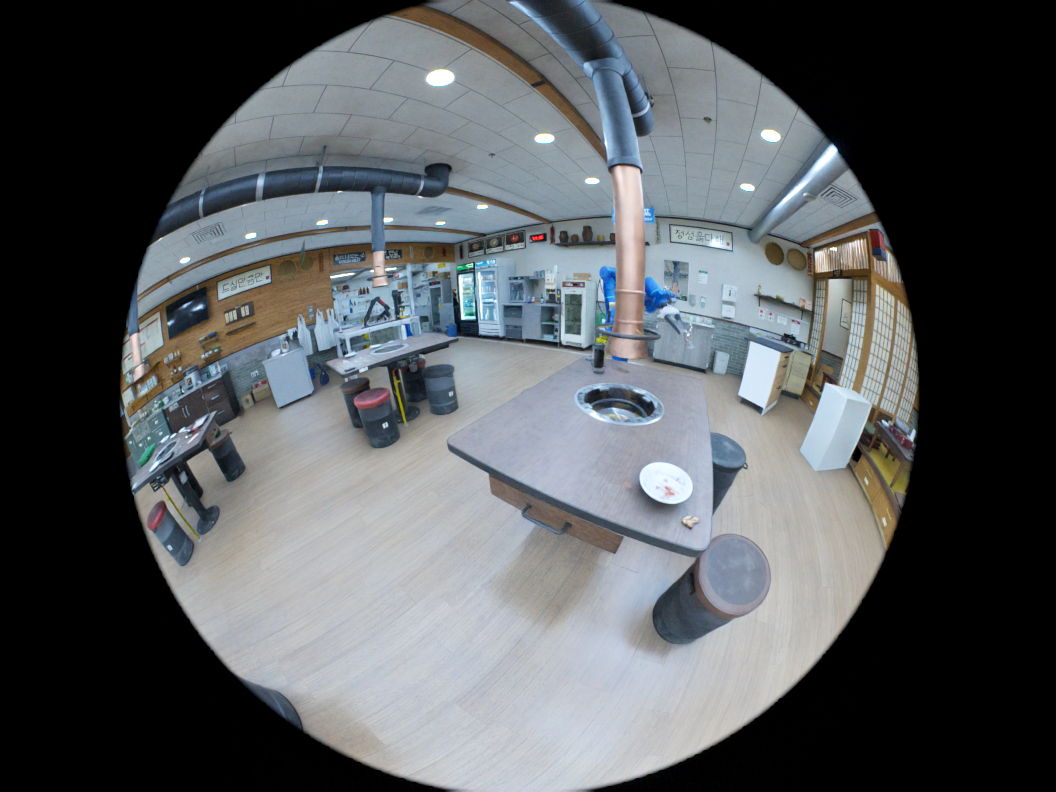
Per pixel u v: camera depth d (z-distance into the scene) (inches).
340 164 44.69
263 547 29.00
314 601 23.70
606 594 31.72
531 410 36.77
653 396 39.33
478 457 26.91
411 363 77.76
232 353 90.58
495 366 149.11
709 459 23.05
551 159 70.71
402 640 22.78
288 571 26.99
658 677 14.54
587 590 33.08
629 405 43.84
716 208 80.73
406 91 22.07
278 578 24.11
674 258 129.88
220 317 74.53
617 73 12.04
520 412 36.31
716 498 38.27
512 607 31.06
